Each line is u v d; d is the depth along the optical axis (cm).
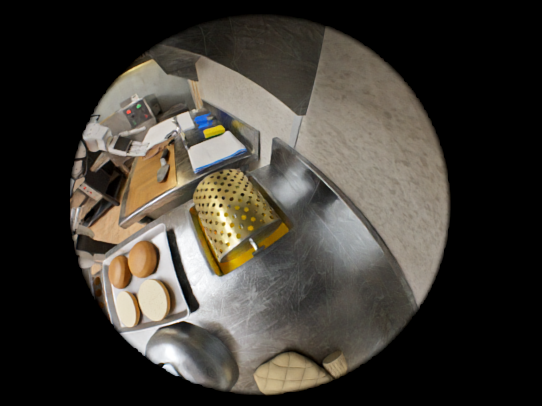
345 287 18.6
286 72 10.0
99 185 84.6
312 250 23.5
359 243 18.2
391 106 6.3
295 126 22.7
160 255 21.5
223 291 19.0
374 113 8.8
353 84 8.5
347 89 9.7
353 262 21.3
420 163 6.1
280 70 9.6
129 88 70.5
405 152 7.6
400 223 11.1
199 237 19.2
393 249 13.0
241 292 19.1
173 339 9.5
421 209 7.4
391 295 11.7
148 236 22.4
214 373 6.6
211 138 51.5
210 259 17.8
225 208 14.0
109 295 11.5
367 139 11.7
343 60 6.9
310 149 23.1
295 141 25.4
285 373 8.1
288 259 22.6
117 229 106.0
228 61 6.8
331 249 23.4
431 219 6.0
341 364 7.4
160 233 24.1
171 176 37.4
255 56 7.2
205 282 19.7
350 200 19.7
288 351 12.3
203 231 23.2
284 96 13.4
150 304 13.7
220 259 13.2
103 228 102.5
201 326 14.6
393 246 13.0
